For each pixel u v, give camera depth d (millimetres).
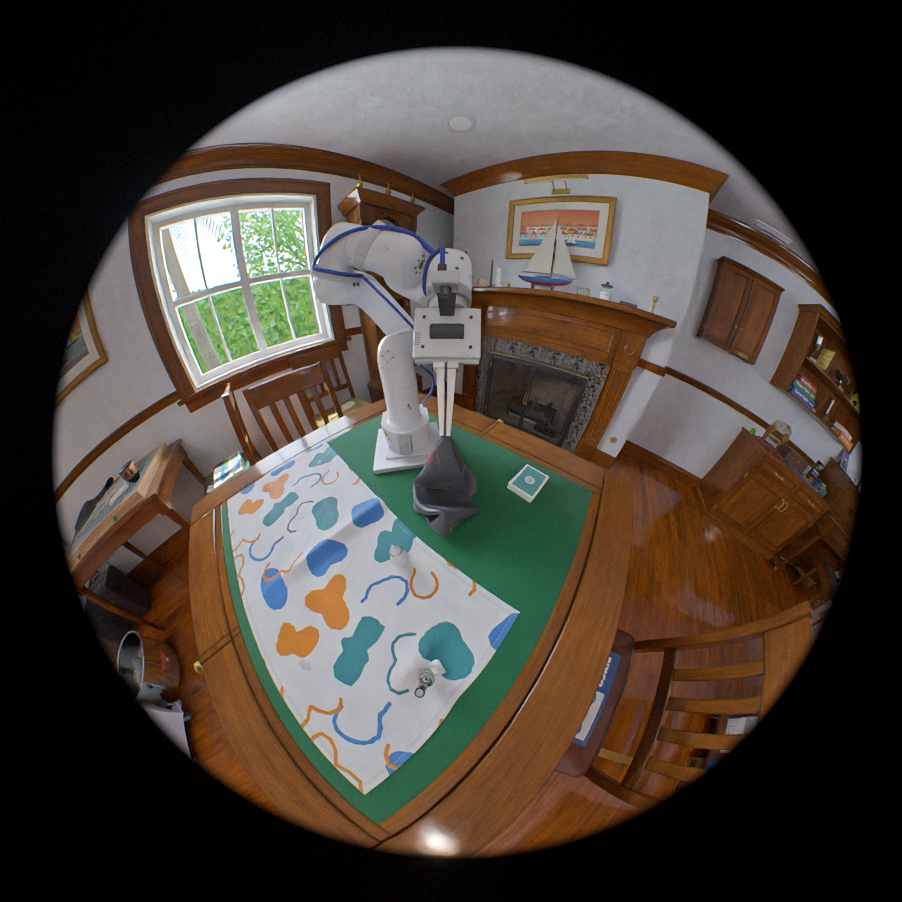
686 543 906
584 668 159
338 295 271
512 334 1515
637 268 693
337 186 577
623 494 408
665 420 1342
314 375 788
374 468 444
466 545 324
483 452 524
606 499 398
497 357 1852
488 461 496
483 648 198
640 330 866
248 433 1021
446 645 200
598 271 863
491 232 1084
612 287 818
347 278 260
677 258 488
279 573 241
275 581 227
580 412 1505
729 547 760
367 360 1578
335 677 146
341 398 1582
